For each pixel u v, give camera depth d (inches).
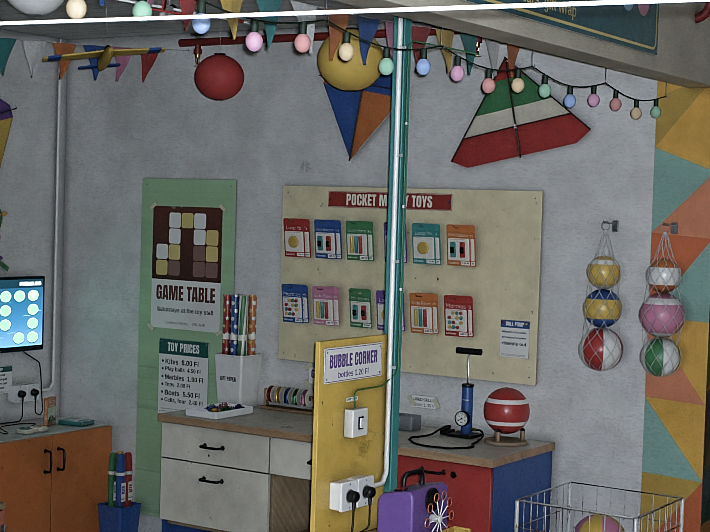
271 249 254.08
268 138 253.96
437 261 234.15
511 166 227.83
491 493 208.18
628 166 217.04
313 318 245.74
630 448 217.75
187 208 264.08
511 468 212.99
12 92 268.72
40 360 278.26
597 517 207.43
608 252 219.09
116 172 273.84
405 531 152.75
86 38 276.45
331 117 246.51
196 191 262.87
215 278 260.80
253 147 255.81
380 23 240.13
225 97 226.14
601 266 213.38
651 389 215.68
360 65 197.58
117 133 273.50
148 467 270.56
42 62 274.78
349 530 161.81
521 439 221.78
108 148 274.84
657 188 214.54
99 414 277.48
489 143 229.27
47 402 267.83
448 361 234.19
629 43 179.44
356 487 159.52
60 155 280.03
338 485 157.39
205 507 237.03
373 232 241.64
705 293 210.80
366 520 164.76
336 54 197.60
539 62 224.80
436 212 234.87
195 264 263.27
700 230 211.03
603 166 219.26
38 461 257.30
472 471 209.41
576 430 222.58
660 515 215.29
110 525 266.66
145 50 219.82
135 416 272.41
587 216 220.86
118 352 274.46
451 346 233.82
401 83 165.24
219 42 245.34
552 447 223.81
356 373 161.16
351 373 160.29
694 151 211.29
